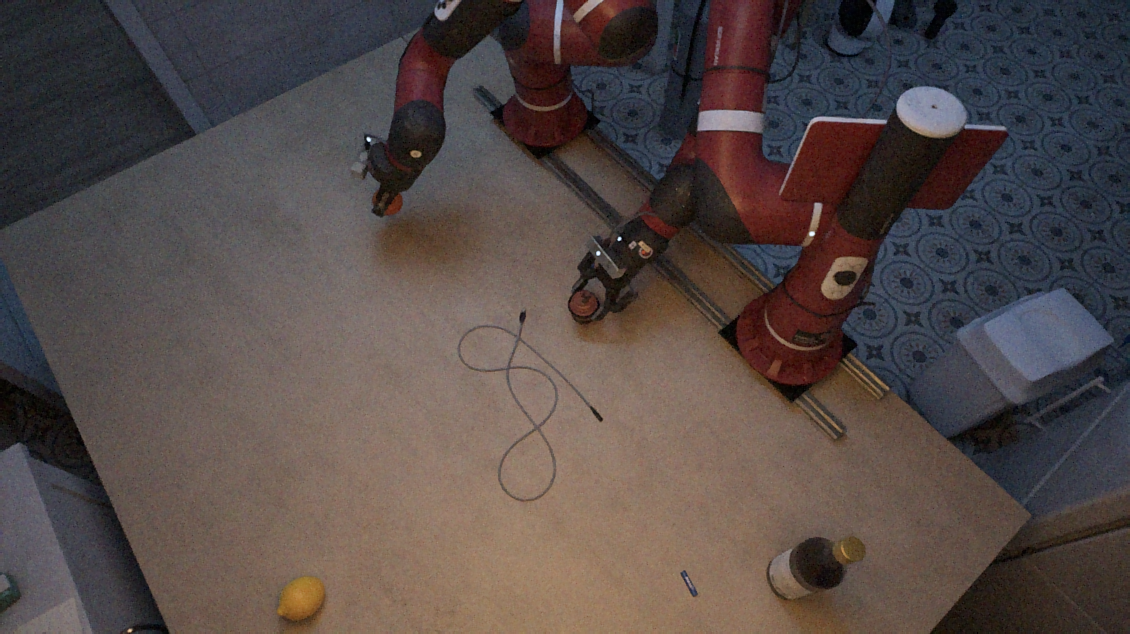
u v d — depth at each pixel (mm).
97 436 1251
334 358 1333
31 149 2846
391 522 1171
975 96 3007
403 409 1278
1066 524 1200
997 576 1453
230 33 2464
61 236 1486
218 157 1605
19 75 3080
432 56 1120
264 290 1414
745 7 983
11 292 2258
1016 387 1807
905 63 3118
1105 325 2409
